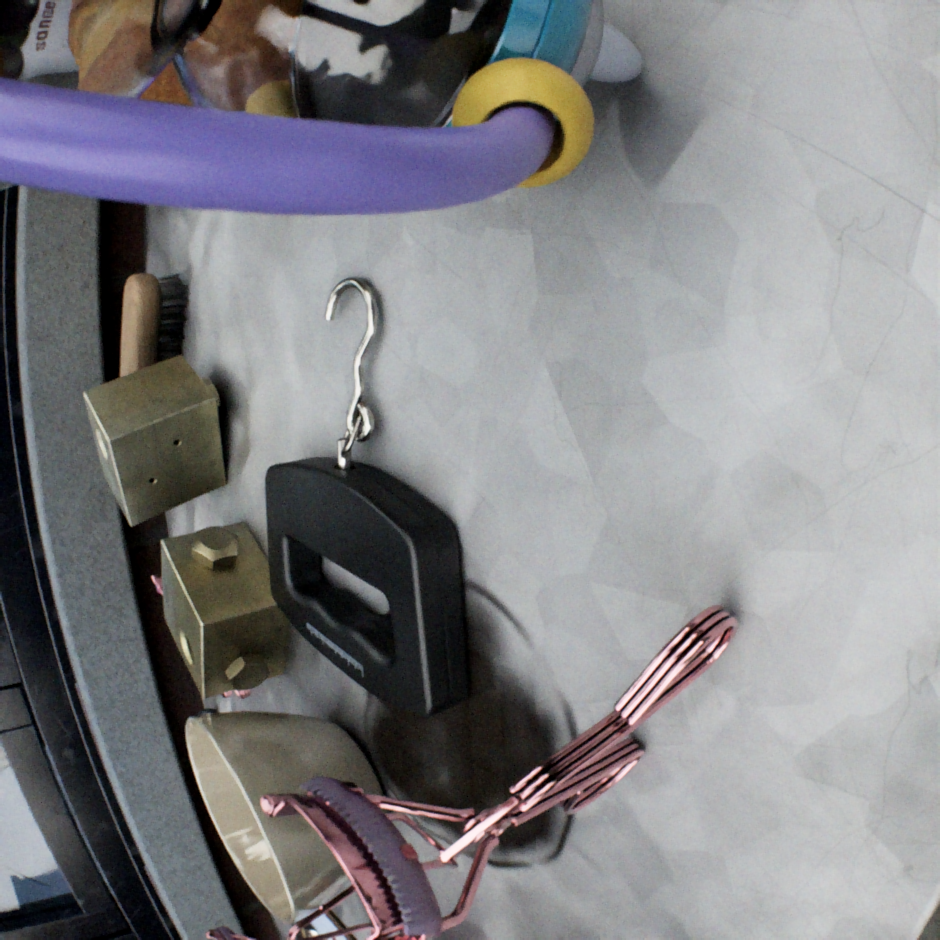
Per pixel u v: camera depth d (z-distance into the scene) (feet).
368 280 0.760
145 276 1.235
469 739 0.761
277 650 1.142
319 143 0.164
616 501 0.541
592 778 0.485
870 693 0.382
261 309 1.003
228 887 1.996
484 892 0.813
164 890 1.687
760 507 0.439
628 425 0.519
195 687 1.891
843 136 0.328
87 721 1.678
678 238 0.448
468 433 0.670
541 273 0.558
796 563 0.422
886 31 0.274
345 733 1.001
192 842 1.750
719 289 0.432
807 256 0.374
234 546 1.104
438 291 0.667
